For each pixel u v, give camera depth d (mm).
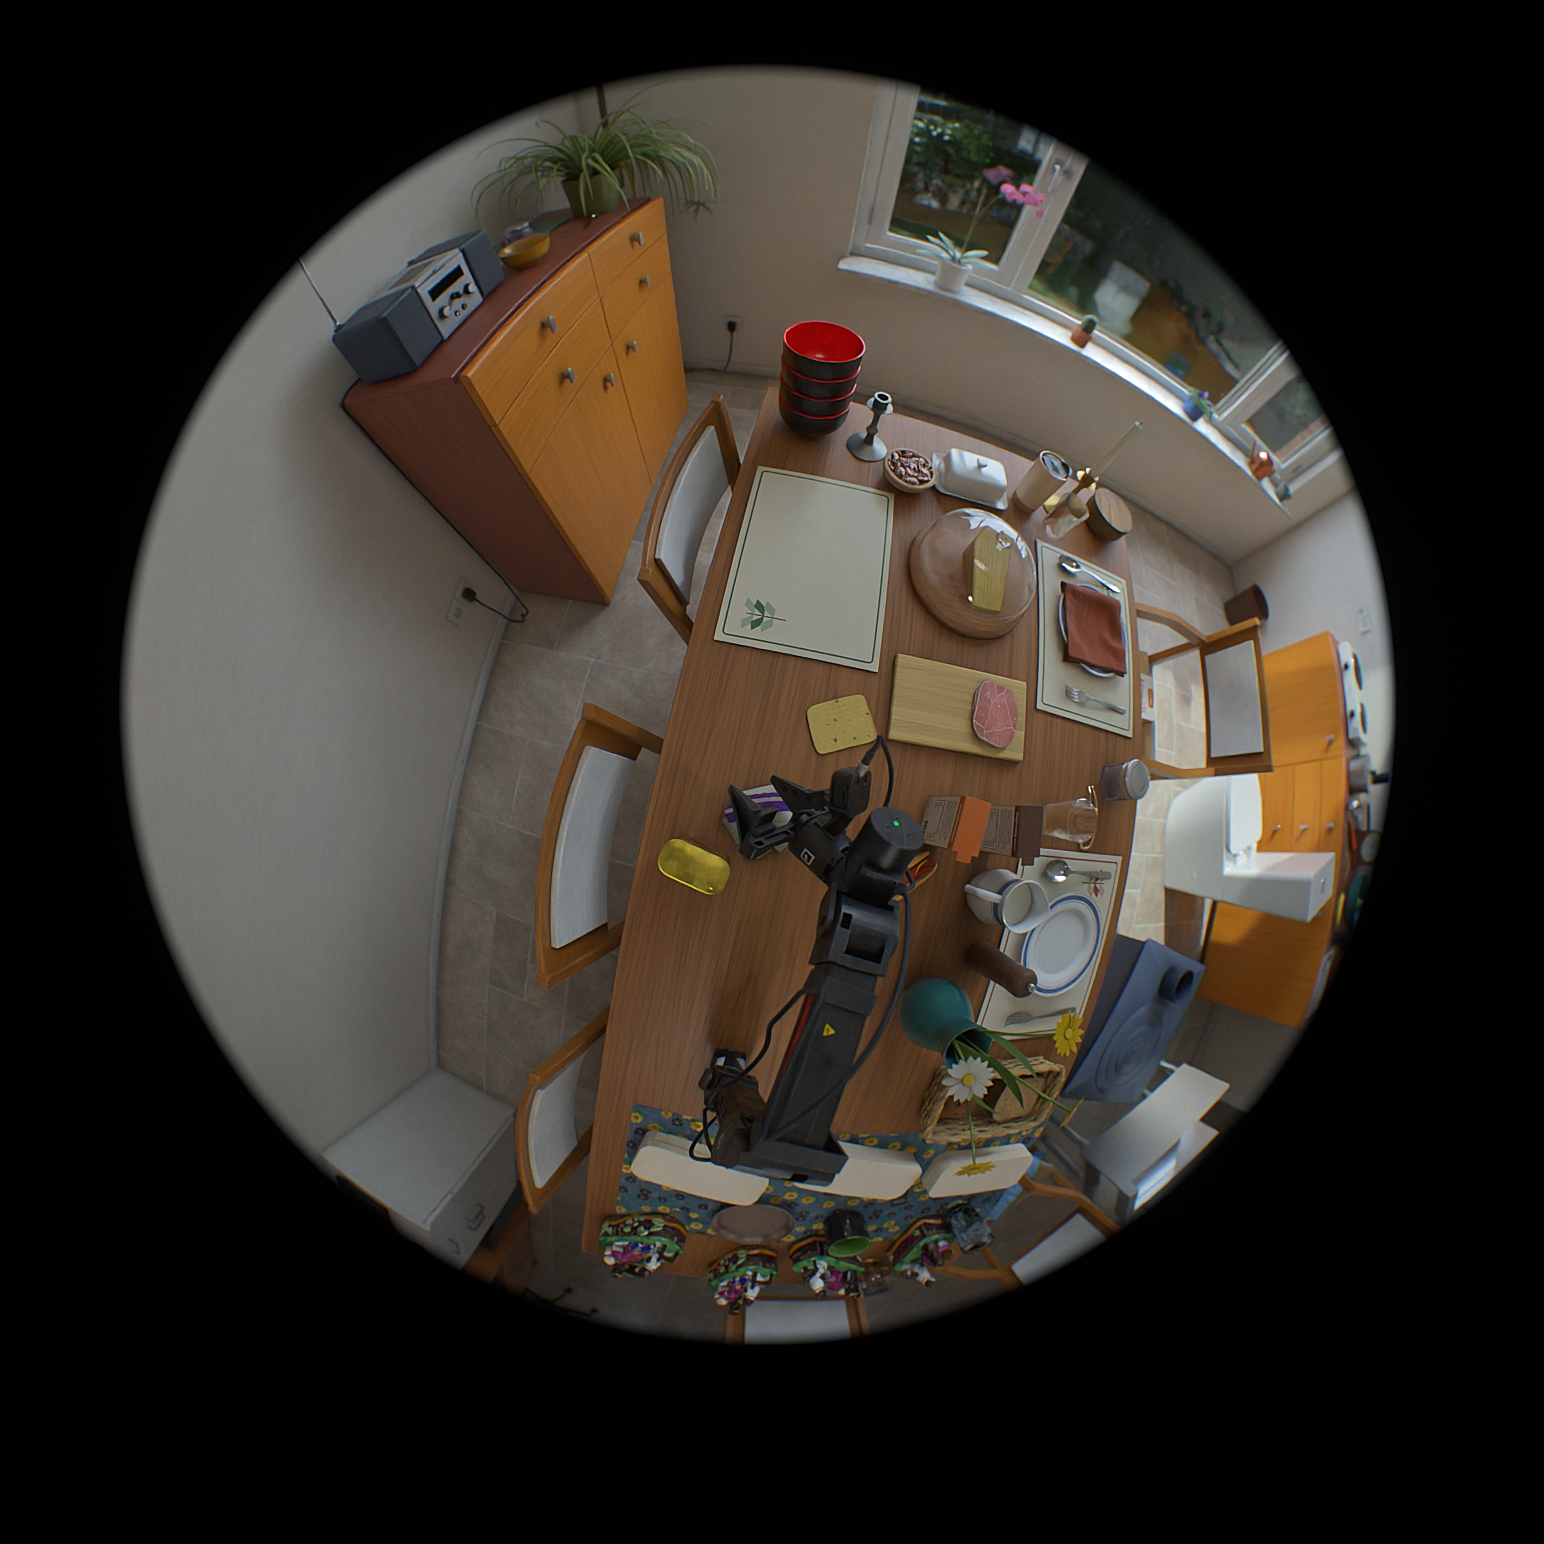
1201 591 1697
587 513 1148
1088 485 707
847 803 438
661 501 696
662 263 937
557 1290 766
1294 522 1114
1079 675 746
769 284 1309
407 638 1029
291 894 623
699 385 1810
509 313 559
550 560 1245
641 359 1113
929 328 1349
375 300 385
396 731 1044
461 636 1292
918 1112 574
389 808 1036
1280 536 1271
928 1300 783
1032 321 1089
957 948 647
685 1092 583
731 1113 353
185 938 263
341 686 801
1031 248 832
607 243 655
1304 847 834
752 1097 408
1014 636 762
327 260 264
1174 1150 525
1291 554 1199
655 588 666
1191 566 1728
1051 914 637
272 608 541
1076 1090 771
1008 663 751
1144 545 1725
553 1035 1236
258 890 515
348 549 726
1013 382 1461
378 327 383
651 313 1036
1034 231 754
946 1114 542
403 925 1089
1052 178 498
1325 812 753
